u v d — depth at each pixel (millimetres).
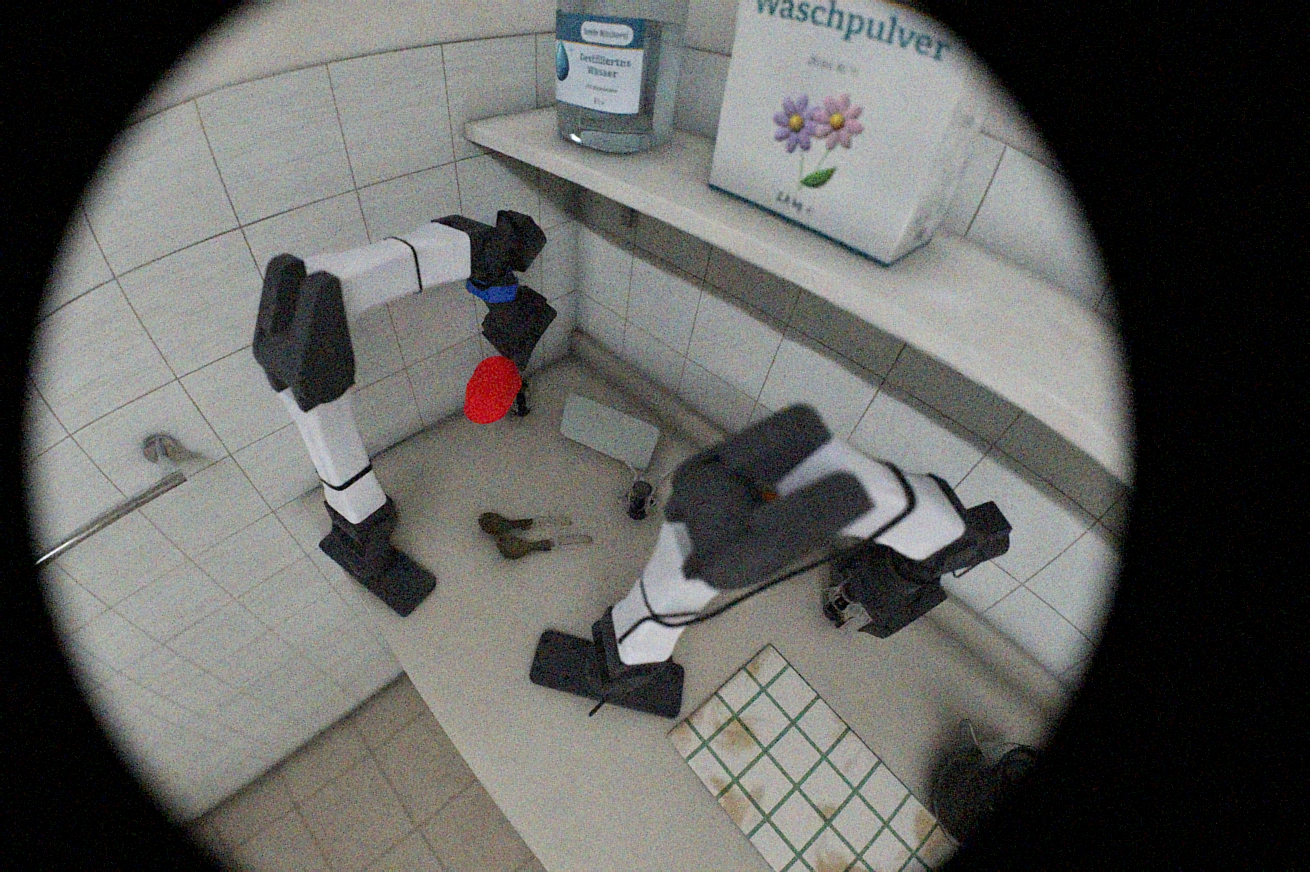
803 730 591
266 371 475
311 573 943
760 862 495
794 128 384
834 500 296
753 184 442
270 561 850
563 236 887
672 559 392
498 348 793
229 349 598
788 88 370
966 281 382
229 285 554
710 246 704
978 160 405
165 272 494
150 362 534
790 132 389
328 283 415
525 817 527
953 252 419
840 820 519
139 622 712
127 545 632
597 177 506
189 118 422
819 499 302
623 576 737
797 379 705
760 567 336
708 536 336
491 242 574
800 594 722
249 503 752
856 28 305
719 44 541
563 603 706
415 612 690
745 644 671
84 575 599
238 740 1079
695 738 586
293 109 489
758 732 591
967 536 398
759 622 693
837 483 301
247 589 847
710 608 706
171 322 528
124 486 588
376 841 1158
